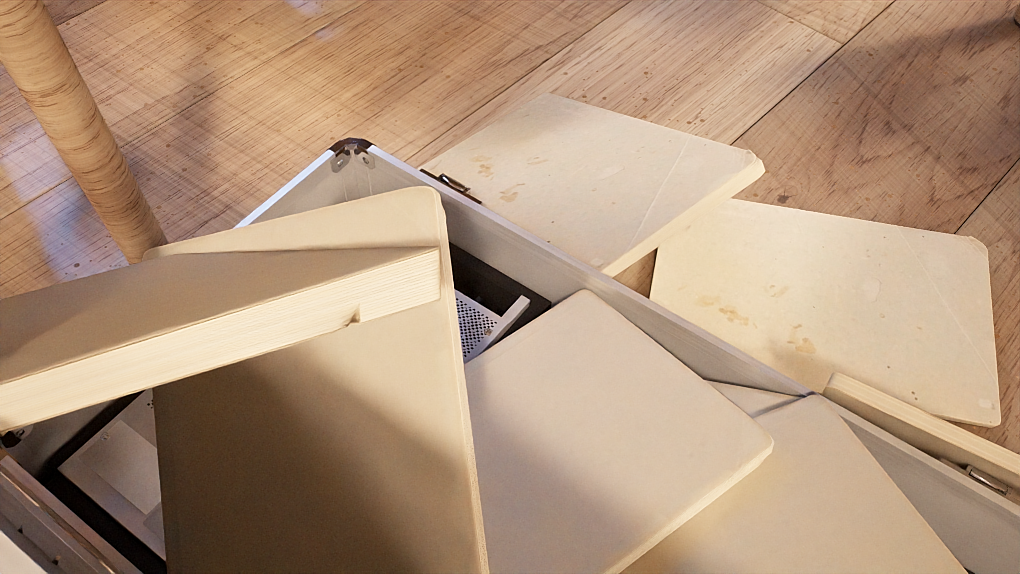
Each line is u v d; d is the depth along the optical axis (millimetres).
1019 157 707
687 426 441
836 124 727
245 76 758
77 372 187
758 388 487
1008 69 766
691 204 554
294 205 560
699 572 397
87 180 499
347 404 367
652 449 435
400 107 736
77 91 463
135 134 718
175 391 400
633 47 780
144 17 803
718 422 439
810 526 399
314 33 791
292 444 376
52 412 184
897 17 806
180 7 812
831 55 776
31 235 658
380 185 588
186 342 199
